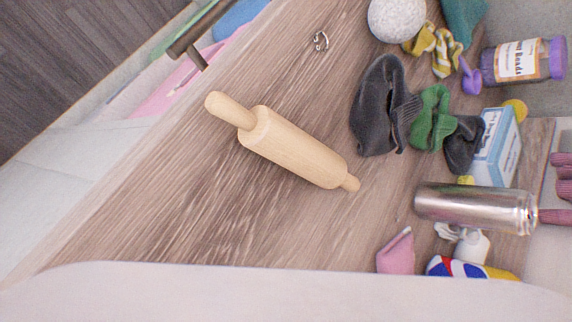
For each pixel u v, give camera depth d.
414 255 0.532
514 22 0.710
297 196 0.354
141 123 0.400
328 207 0.389
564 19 0.661
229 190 0.297
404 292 0.051
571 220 0.605
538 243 0.652
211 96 0.262
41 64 0.960
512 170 0.695
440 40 0.548
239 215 0.305
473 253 0.603
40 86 0.960
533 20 0.689
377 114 0.399
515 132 0.704
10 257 0.325
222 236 0.294
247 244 0.312
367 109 0.400
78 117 0.876
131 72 0.961
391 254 0.449
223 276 0.054
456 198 0.472
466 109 0.664
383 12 0.392
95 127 0.529
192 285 0.050
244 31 0.345
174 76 0.649
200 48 0.734
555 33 0.687
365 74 0.423
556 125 0.803
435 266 0.542
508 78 0.669
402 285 0.054
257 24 0.336
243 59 0.305
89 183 0.353
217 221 0.290
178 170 0.265
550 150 0.768
